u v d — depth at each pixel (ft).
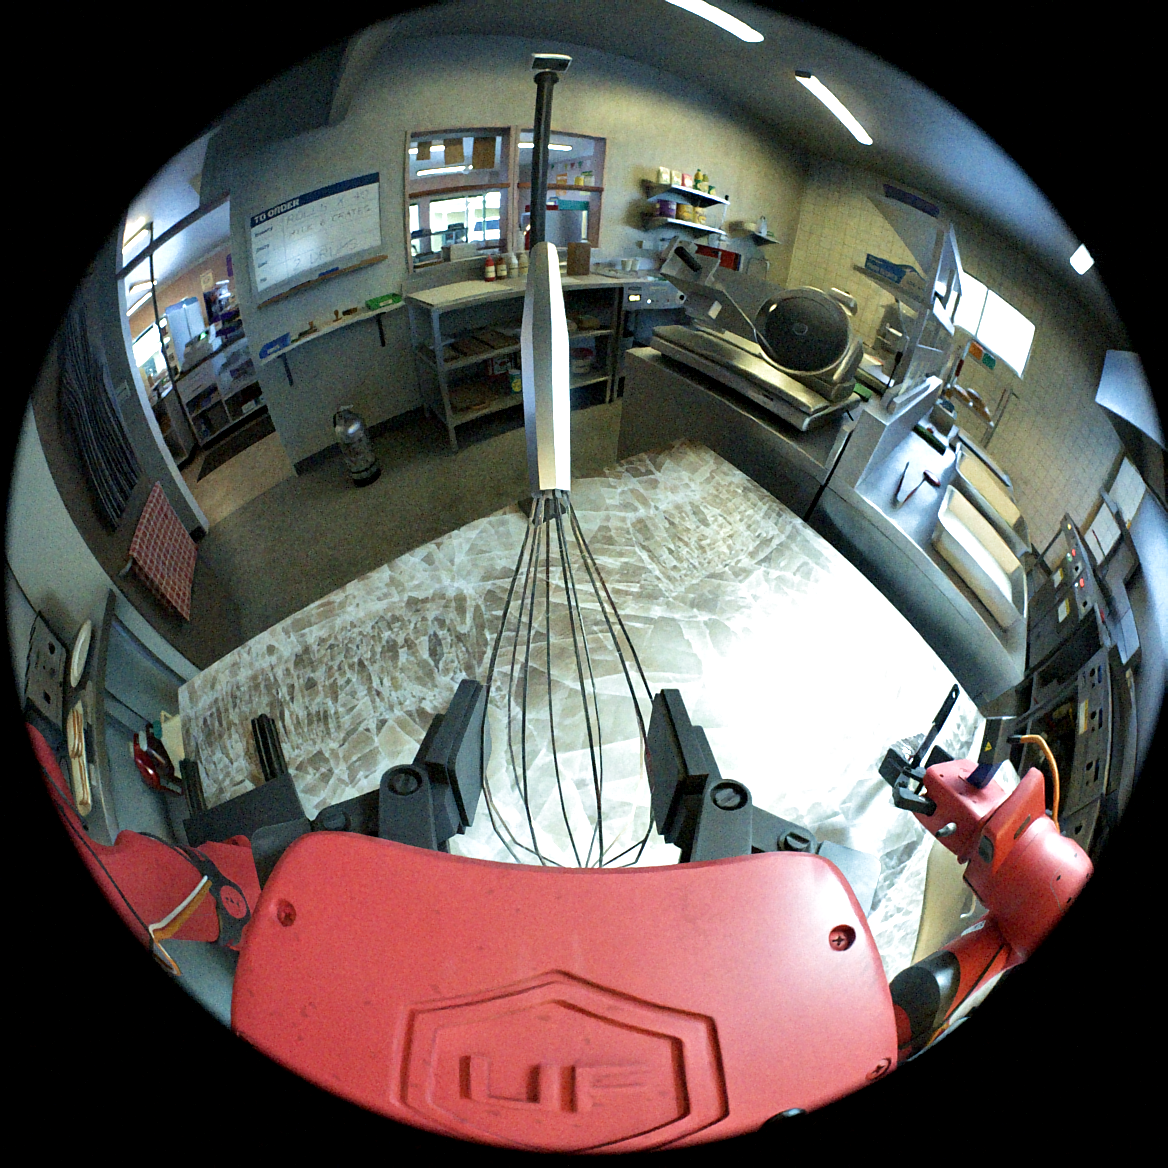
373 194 3.401
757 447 2.605
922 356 2.672
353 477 6.088
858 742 1.326
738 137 5.066
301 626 1.552
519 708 1.431
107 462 1.109
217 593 3.771
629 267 7.358
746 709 1.457
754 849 0.210
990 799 0.436
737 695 1.497
